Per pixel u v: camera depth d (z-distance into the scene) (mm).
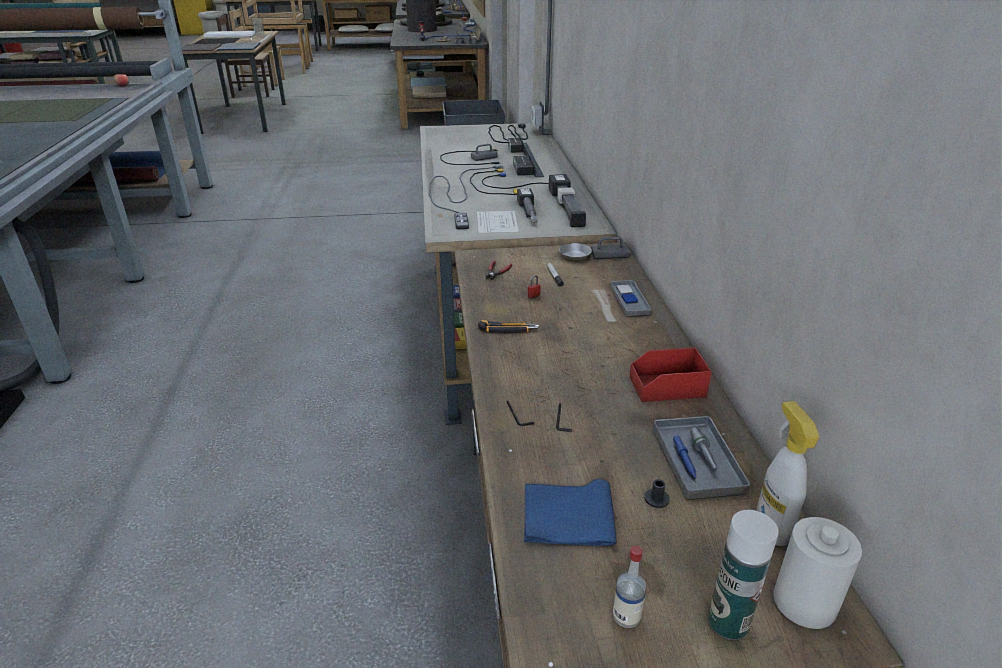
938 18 888
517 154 3310
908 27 943
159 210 4996
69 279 4037
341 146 6405
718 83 1556
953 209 882
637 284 2108
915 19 929
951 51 870
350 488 2552
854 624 1091
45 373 3097
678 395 1596
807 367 1254
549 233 2476
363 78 9152
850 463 1140
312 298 3833
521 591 1145
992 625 860
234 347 3394
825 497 1221
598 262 2243
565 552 1215
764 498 1221
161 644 2003
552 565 1191
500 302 2009
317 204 5100
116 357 3317
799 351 1279
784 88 1275
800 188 1241
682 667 1028
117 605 2117
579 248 2311
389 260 4261
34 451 2731
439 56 6690
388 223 4780
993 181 818
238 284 3981
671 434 1489
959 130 865
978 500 871
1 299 3825
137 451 2730
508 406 1580
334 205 5082
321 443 2772
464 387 2819
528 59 4640
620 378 1676
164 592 2158
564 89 3234
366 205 5082
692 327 1804
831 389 1182
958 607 916
